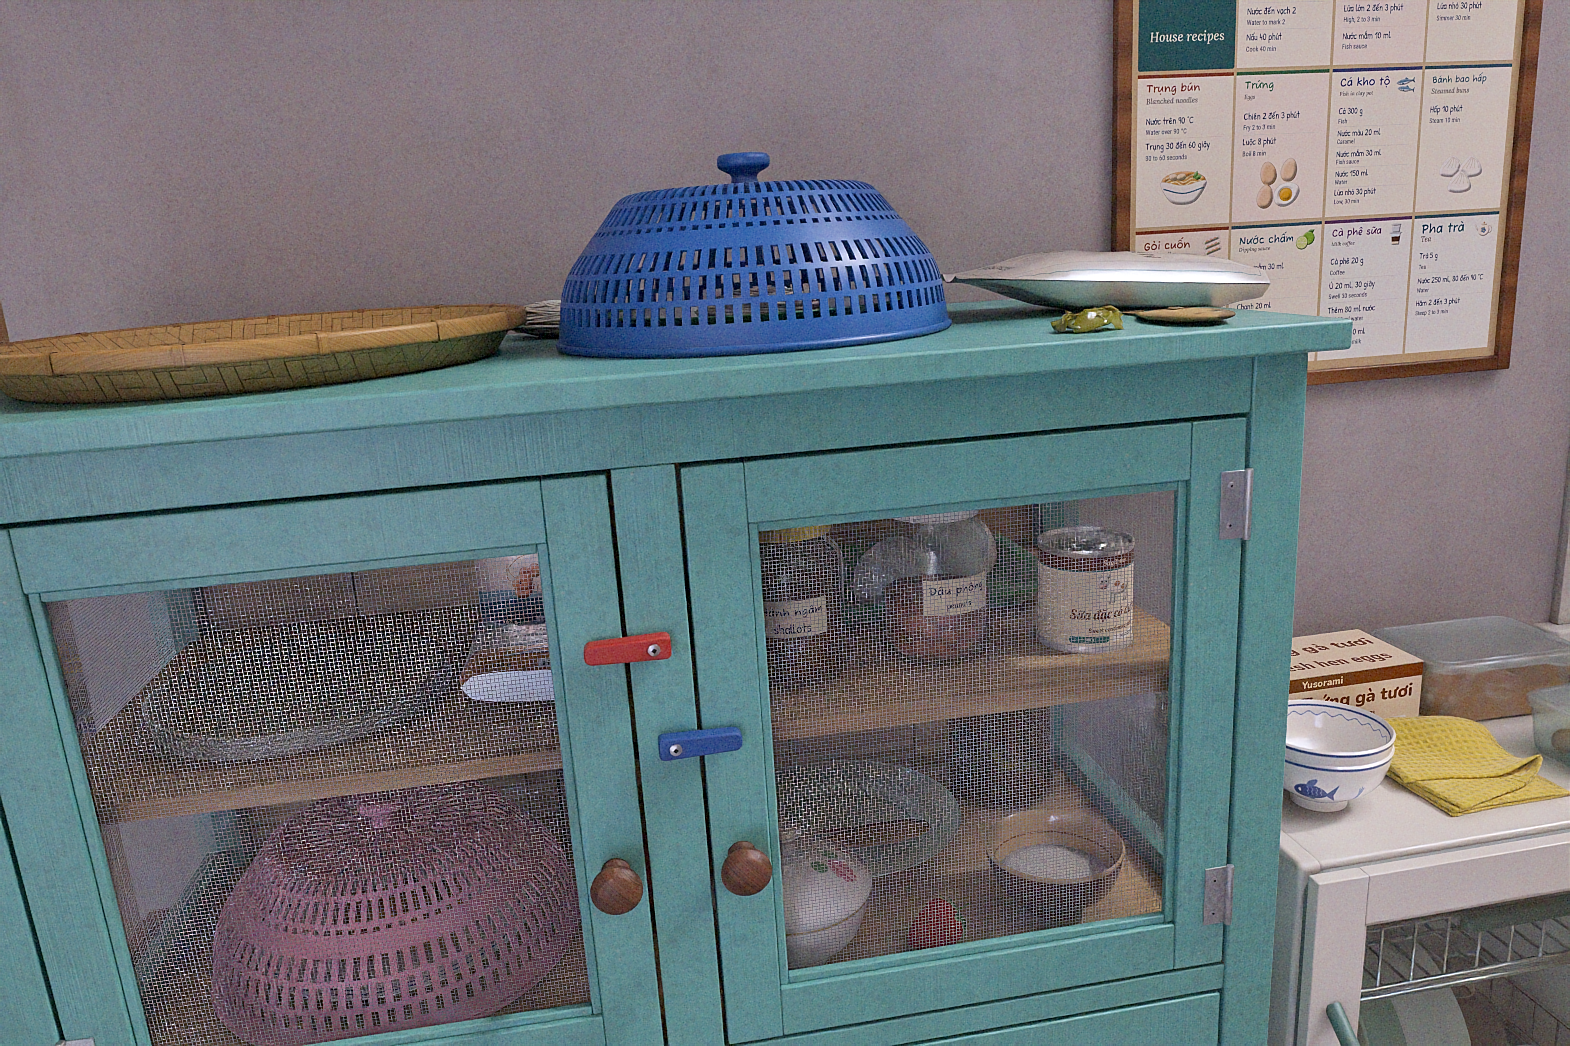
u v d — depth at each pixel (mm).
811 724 788
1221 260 890
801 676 760
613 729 733
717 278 993
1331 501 1258
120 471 646
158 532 657
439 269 1042
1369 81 1143
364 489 671
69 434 616
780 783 1154
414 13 988
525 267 1055
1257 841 839
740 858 738
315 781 738
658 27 1024
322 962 823
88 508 648
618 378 660
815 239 739
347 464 666
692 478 702
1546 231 1224
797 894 798
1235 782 824
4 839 683
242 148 990
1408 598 1306
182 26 960
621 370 681
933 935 826
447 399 646
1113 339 705
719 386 670
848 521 731
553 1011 781
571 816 747
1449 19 1142
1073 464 744
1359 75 1140
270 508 664
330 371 695
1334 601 1289
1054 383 729
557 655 719
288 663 906
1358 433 1243
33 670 663
